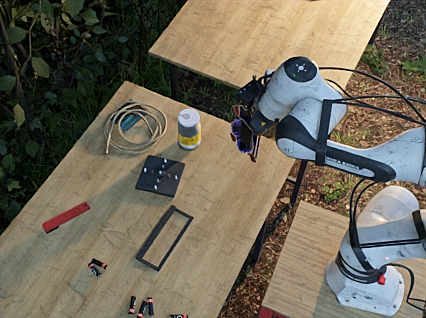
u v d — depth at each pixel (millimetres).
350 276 1515
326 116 1115
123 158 1757
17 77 1940
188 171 1728
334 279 1599
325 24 2096
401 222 1255
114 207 1656
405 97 1116
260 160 1750
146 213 1644
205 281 1524
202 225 1621
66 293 1509
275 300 1606
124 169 1733
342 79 1941
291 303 1601
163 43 2047
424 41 3091
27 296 1506
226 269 1543
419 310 1594
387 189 1391
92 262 1547
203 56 2009
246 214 1641
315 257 1681
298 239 1714
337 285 1590
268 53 2016
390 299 1552
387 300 1553
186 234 1604
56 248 1583
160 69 2840
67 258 1566
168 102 1888
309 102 1145
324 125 1108
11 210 2239
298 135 1105
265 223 2059
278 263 1669
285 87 1139
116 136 1806
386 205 1345
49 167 2308
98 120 1844
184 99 2812
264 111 1257
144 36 2826
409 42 3091
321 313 1586
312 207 1778
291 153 1141
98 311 1480
